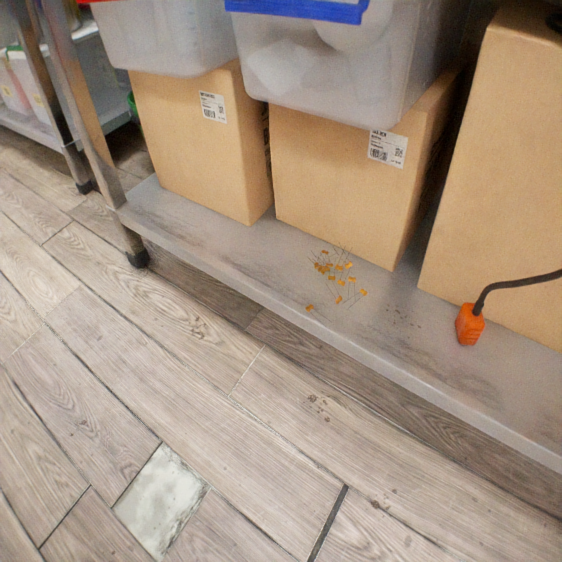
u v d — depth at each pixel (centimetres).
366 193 57.0
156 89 65.5
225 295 85.0
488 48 34.9
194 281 88.5
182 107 64.2
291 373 70.7
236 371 71.6
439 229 51.5
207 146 66.4
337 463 59.2
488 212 45.5
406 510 53.7
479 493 54.2
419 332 55.1
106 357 74.9
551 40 32.6
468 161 43.3
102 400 68.3
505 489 54.2
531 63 33.2
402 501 54.6
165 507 55.8
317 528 52.9
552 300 46.7
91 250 98.4
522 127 37.3
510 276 48.8
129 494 57.1
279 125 60.2
